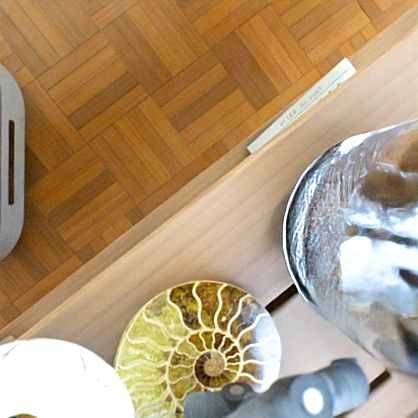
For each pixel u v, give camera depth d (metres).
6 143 0.630
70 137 0.754
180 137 0.776
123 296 0.202
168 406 0.194
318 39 0.795
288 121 0.585
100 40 0.751
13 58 0.736
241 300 0.195
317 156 0.209
